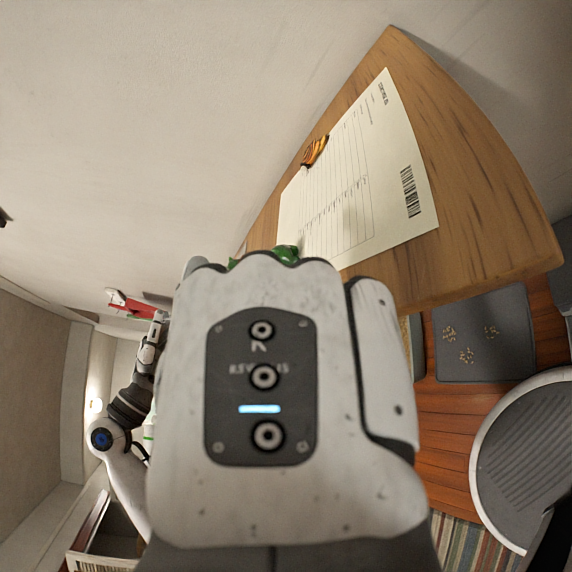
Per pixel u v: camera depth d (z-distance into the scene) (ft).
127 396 0.971
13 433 4.132
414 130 0.397
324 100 0.800
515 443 1.158
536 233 0.191
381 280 0.455
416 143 0.390
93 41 0.449
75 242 1.940
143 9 0.399
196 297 0.242
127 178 1.208
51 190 1.188
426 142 0.369
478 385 2.242
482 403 2.120
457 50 0.477
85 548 3.411
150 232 1.823
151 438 6.209
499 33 0.348
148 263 2.443
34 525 3.083
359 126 0.588
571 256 0.947
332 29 0.518
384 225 0.464
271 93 0.781
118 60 0.556
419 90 0.377
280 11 0.469
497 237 0.243
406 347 3.320
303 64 0.657
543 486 0.779
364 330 0.200
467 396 2.338
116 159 1.053
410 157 0.405
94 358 12.751
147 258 2.318
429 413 2.786
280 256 0.786
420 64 0.366
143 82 0.674
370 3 0.410
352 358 0.179
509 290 2.095
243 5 0.446
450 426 2.419
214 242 1.989
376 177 0.503
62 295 4.272
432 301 0.351
